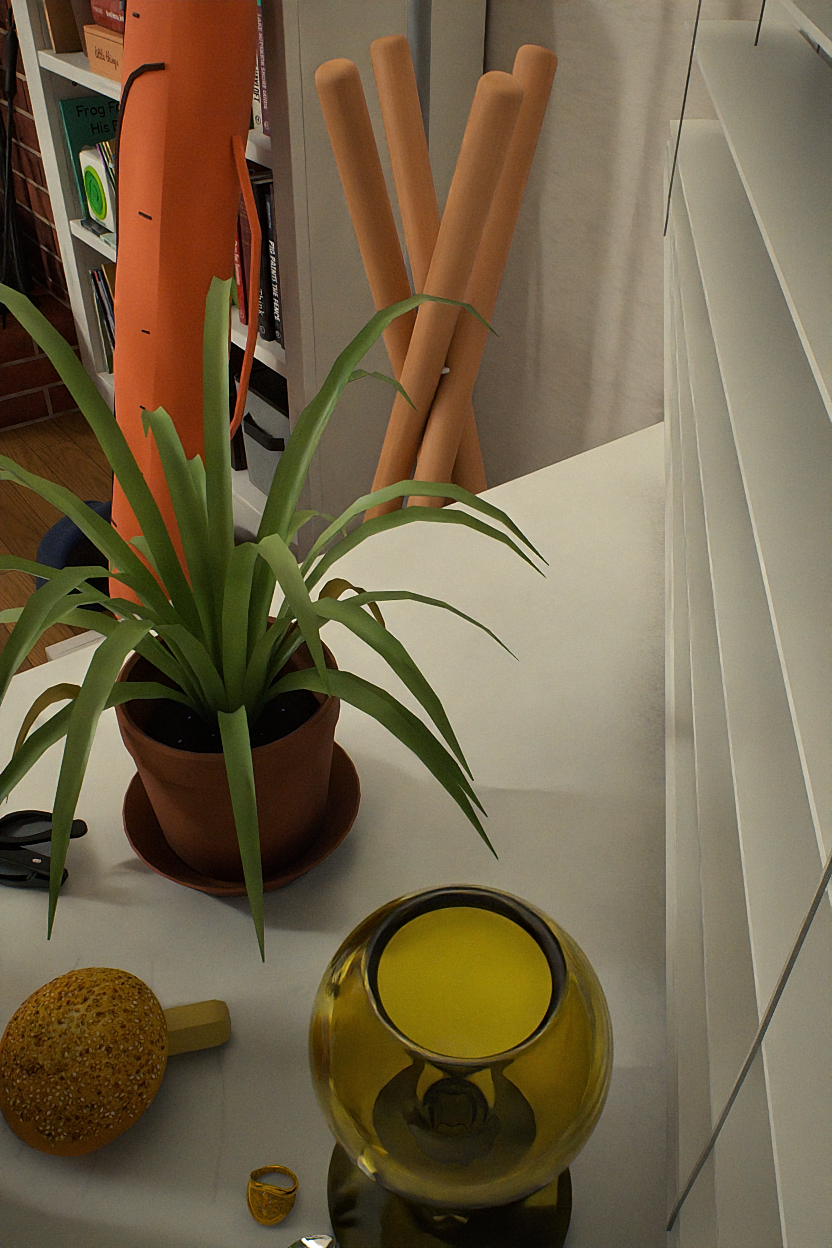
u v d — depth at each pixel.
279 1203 0.413
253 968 0.506
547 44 1.280
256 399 1.659
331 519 0.607
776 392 0.342
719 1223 0.245
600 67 1.228
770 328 0.384
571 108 1.286
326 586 0.549
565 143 1.315
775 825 0.262
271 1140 0.441
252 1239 0.411
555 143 1.328
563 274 1.402
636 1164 0.436
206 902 0.536
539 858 0.562
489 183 0.844
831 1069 0.216
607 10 1.191
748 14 1.057
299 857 0.551
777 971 0.233
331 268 1.381
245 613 0.450
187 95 1.151
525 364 1.532
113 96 1.611
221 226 1.254
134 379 1.350
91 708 0.347
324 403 0.470
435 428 1.032
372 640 0.398
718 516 0.361
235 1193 0.424
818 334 0.246
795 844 0.258
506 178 0.930
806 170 0.355
